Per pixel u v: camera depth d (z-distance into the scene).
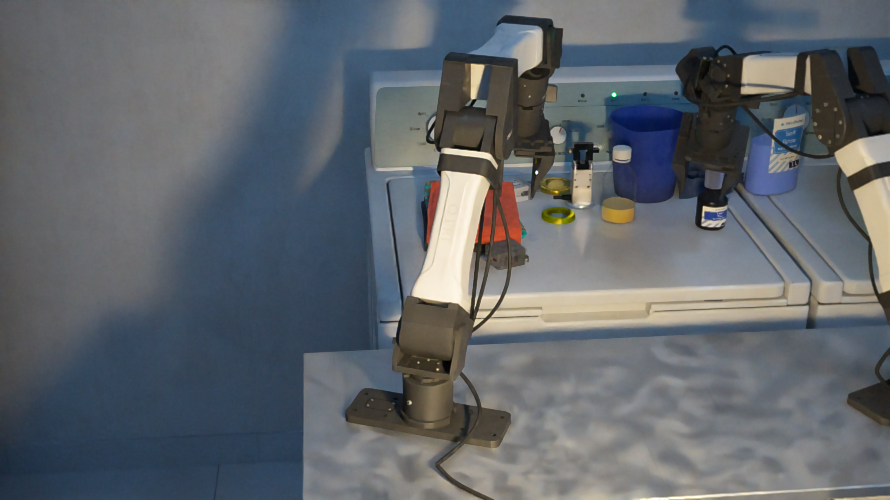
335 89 2.682
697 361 1.648
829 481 1.398
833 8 2.710
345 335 2.943
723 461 1.434
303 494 1.372
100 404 2.960
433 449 1.454
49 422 2.968
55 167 2.698
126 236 2.783
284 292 2.879
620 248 2.015
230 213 2.782
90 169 2.708
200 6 2.579
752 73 1.733
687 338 1.707
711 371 1.624
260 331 2.917
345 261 2.860
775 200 2.211
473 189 1.492
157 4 2.569
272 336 2.925
